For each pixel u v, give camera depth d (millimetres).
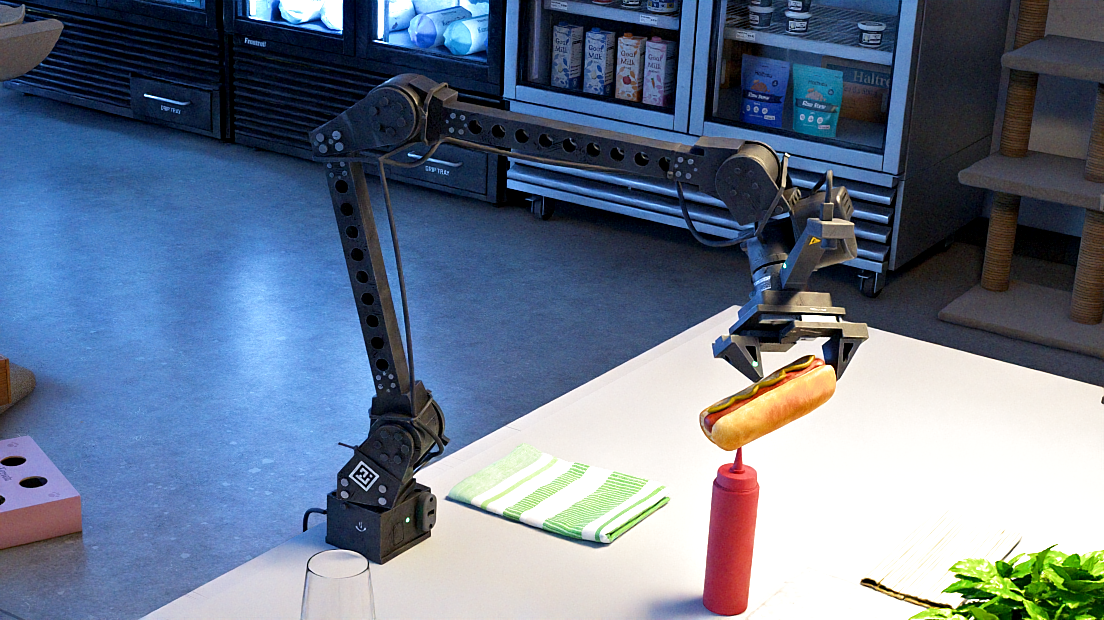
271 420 4255
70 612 3374
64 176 6109
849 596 2062
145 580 3502
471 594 2033
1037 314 5139
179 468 3984
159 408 4292
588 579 2079
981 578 1717
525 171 5746
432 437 2062
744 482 1960
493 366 4646
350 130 1931
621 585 2069
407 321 1977
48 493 3653
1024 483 2386
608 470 2312
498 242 5640
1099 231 4979
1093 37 5453
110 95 6794
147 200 5891
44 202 5817
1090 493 2366
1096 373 4799
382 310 2021
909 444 2490
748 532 1982
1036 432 2551
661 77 5528
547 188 5698
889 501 2314
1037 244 5724
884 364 2777
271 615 1969
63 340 4680
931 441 2504
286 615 1970
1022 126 5136
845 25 5757
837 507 2290
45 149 6420
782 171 1857
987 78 5476
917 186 5160
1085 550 2209
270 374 4525
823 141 5112
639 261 5525
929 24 4939
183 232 5588
